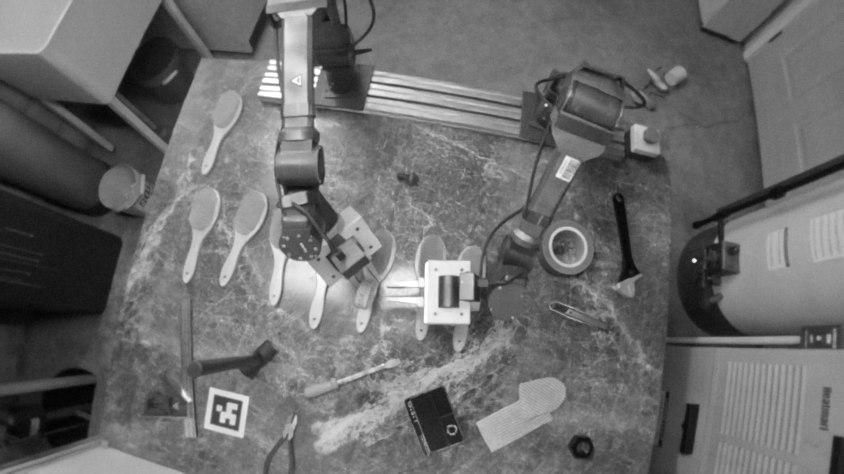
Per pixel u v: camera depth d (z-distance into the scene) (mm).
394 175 910
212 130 928
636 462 782
